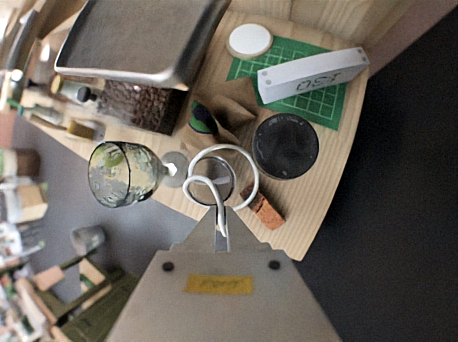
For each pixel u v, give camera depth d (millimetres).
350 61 195
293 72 216
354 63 193
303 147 170
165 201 347
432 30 114
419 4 101
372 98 307
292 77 216
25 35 116
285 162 175
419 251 109
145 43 64
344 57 196
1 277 1446
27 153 1577
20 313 1230
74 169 1494
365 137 310
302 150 171
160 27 62
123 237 1367
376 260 169
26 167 1530
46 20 148
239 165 312
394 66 225
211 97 299
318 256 332
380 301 127
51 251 1810
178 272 66
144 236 1309
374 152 264
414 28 142
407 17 135
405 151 179
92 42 73
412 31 150
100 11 72
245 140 307
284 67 218
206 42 74
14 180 1557
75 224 1549
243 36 279
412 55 169
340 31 238
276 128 175
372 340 102
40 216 1749
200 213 332
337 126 268
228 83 298
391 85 235
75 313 1863
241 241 109
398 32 172
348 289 192
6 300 1166
